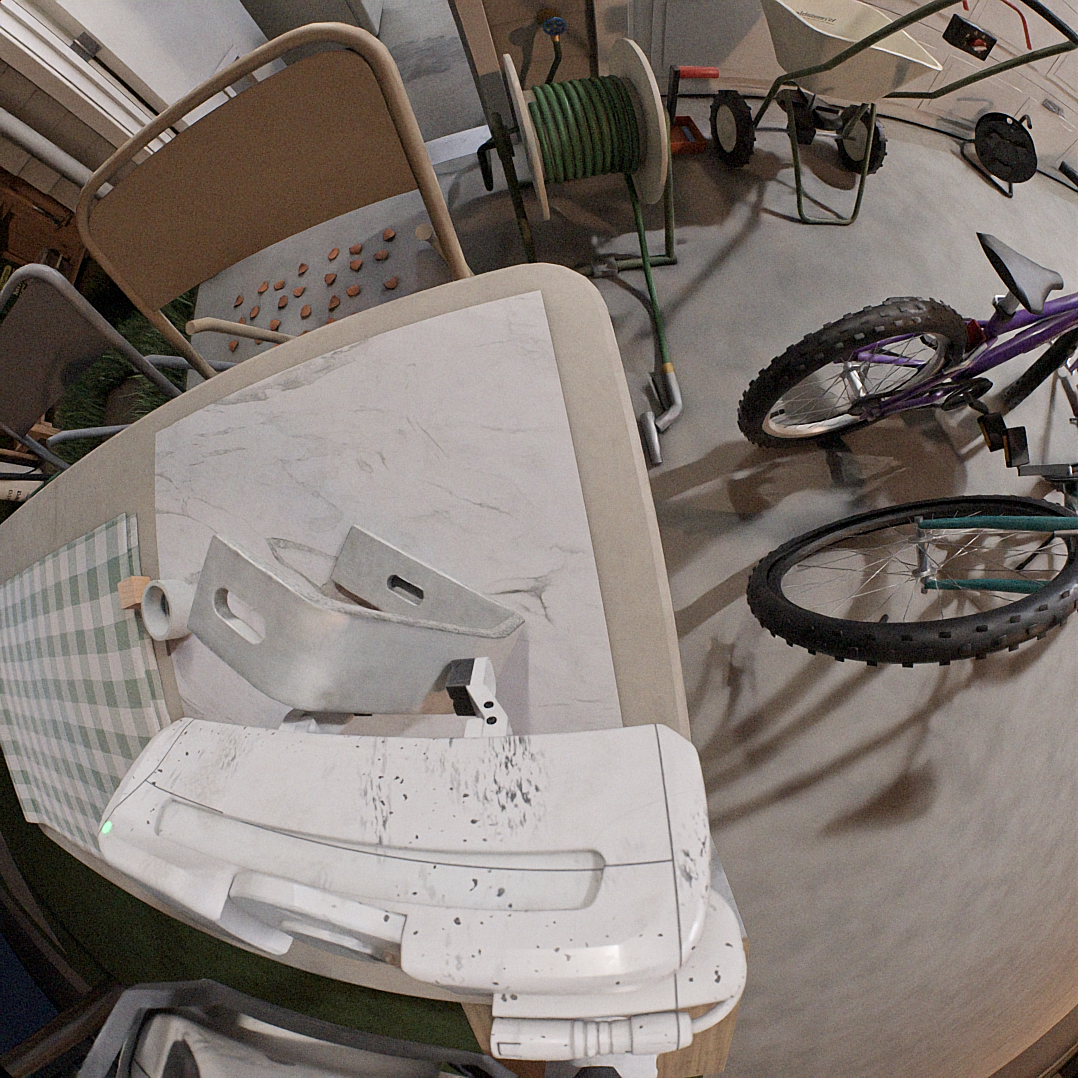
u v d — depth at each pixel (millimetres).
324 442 292
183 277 389
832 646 479
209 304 1211
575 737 122
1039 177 783
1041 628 288
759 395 667
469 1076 54
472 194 1093
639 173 809
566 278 279
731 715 938
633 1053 51
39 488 822
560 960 66
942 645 360
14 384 378
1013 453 643
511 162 751
